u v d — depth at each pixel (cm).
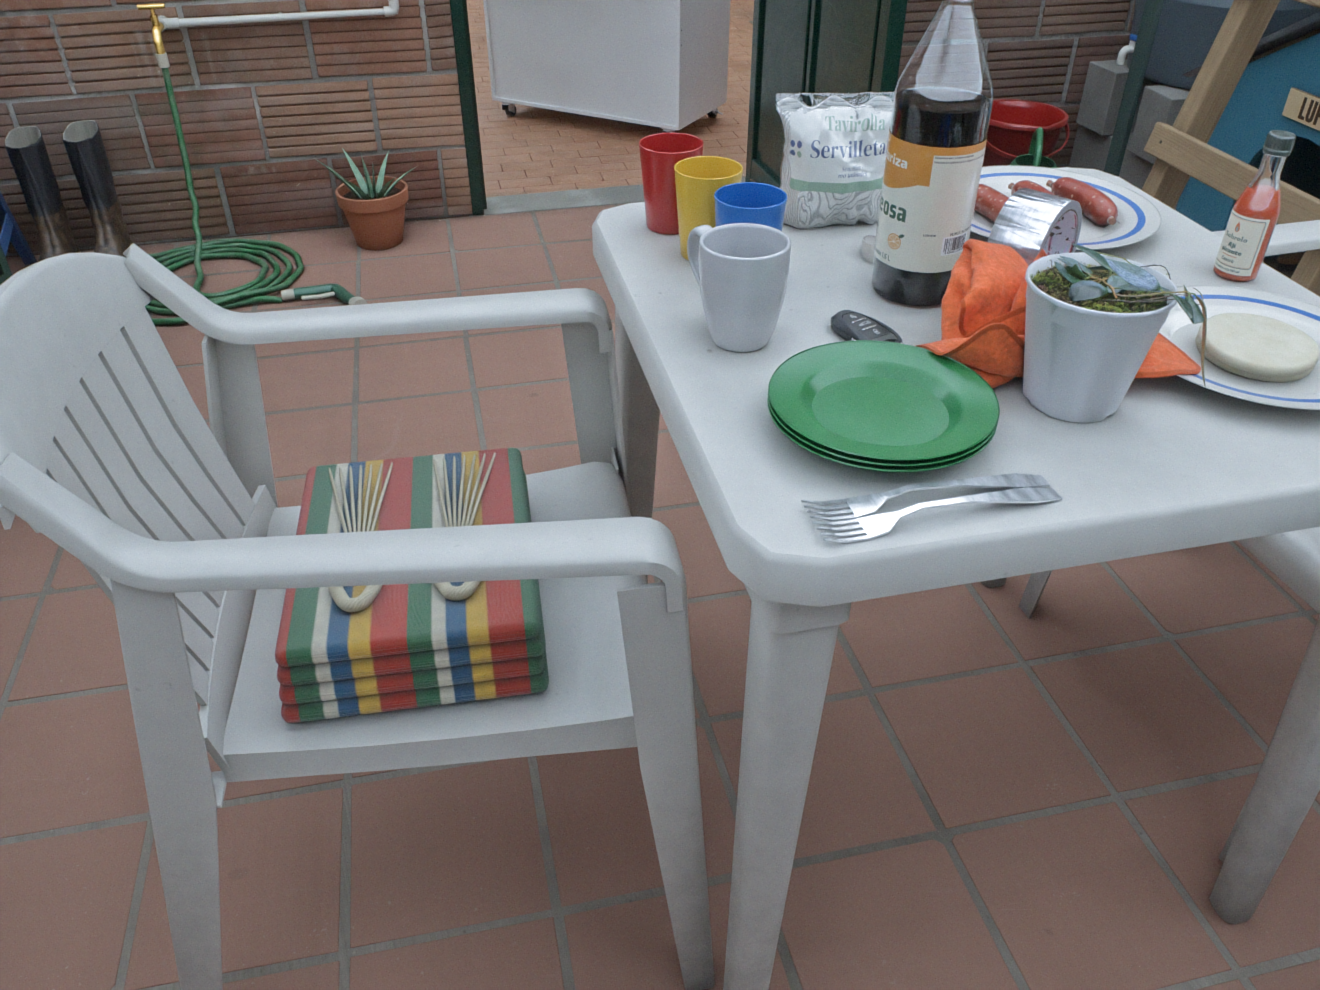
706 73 371.8
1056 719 154.8
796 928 127.9
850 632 170.1
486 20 379.6
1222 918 128.3
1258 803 118.0
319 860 135.9
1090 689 159.7
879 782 145.8
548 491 130.9
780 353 98.5
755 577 76.5
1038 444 85.8
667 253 117.6
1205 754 149.4
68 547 77.9
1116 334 81.5
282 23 276.2
